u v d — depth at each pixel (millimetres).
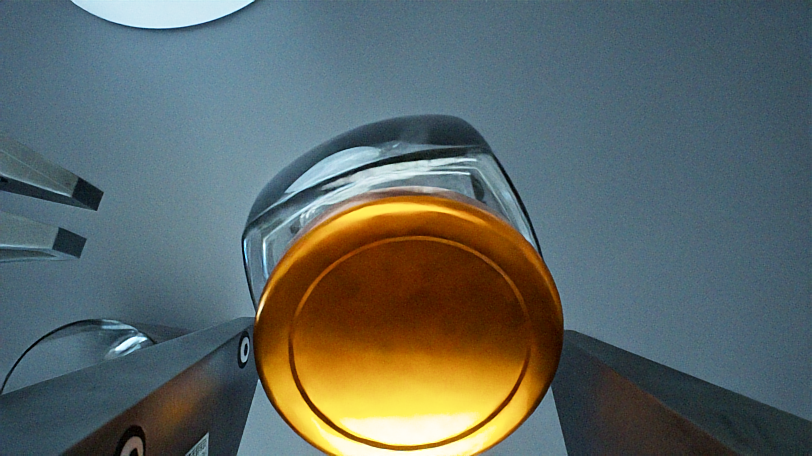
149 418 66
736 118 367
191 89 352
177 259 321
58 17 362
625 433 82
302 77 358
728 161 357
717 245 340
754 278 335
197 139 343
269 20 369
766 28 389
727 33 386
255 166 340
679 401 72
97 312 310
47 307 309
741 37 386
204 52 360
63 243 108
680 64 376
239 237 327
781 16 393
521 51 372
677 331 324
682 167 354
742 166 357
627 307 326
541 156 351
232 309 315
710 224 344
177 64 357
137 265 319
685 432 65
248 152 342
